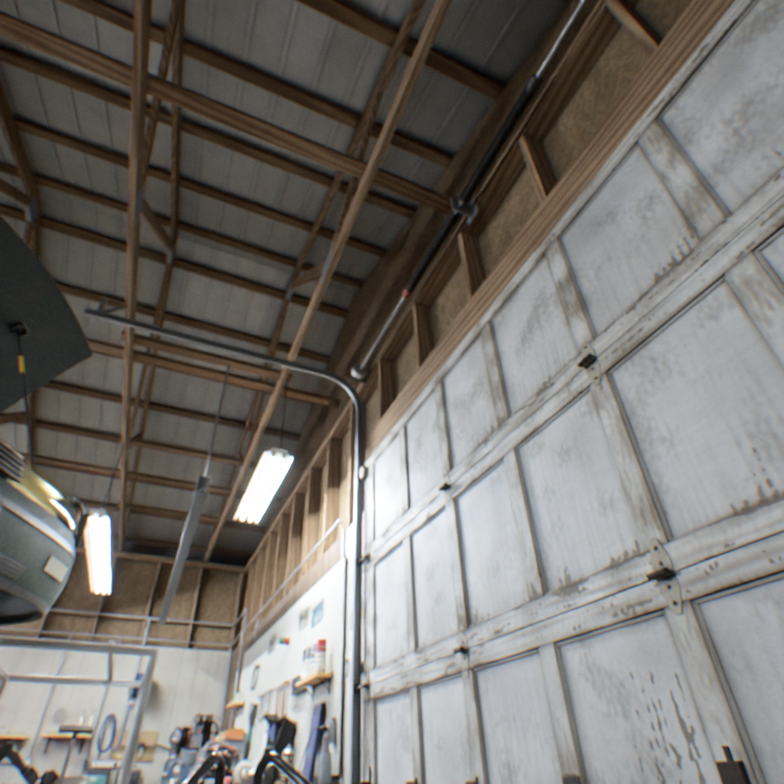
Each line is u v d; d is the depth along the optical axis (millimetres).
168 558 7476
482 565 1950
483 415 2202
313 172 4030
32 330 2641
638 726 1208
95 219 4900
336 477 4556
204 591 7533
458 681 1921
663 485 1297
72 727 2694
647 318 1457
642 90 1772
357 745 2552
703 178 1399
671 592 1192
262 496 4014
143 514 7223
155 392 6129
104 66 2468
